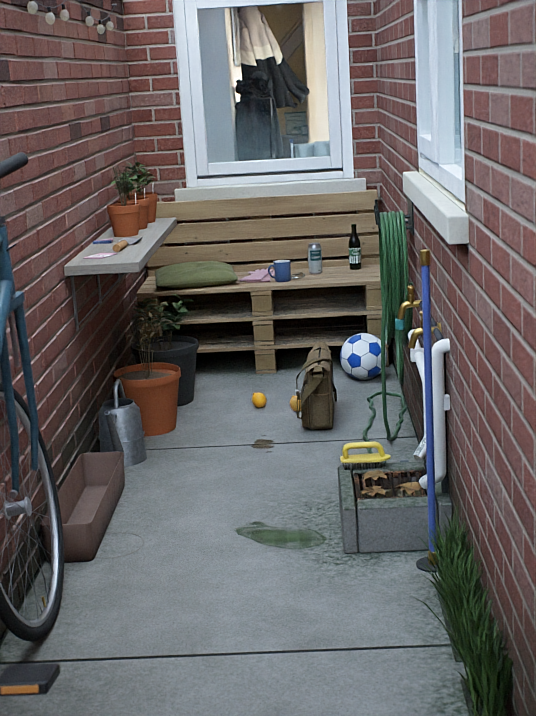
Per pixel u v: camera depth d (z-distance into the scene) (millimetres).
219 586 3186
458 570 2787
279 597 3097
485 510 2661
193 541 3506
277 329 5708
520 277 2066
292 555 3360
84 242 4326
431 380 3095
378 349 5109
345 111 5699
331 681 2656
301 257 5714
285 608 3031
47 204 3741
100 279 4601
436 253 3411
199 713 2556
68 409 3899
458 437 3104
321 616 2974
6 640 2949
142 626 2980
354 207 5644
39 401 3489
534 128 1874
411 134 4008
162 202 5676
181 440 4488
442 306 3325
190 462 4227
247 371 5470
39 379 3524
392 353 5558
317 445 4331
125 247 4247
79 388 4093
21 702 2647
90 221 4462
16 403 3070
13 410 2321
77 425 4042
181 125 5693
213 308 5588
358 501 3355
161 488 3977
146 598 3139
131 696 2644
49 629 2953
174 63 5618
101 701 2631
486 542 2671
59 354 3823
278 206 5653
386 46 4944
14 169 2440
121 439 4203
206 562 3348
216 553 3407
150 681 2705
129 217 4505
